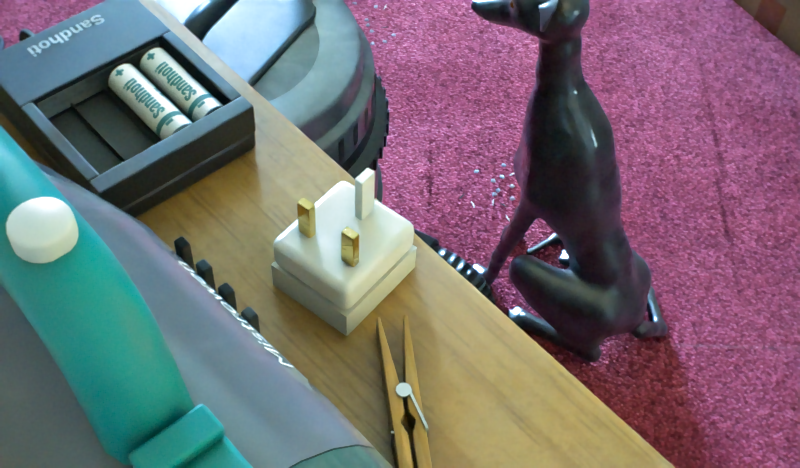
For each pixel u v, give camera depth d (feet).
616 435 1.349
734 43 5.511
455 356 1.411
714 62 5.418
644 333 4.234
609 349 4.348
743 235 4.739
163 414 0.846
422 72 5.291
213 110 1.549
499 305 4.459
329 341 1.417
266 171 1.594
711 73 5.367
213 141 1.535
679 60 5.417
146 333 0.822
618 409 4.181
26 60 1.583
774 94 5.293
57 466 0.878
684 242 4.701
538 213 3.965
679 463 4.050
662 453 4.073
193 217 1.536
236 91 1.564
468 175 4.890
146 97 1.555
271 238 1.518
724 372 4.303
